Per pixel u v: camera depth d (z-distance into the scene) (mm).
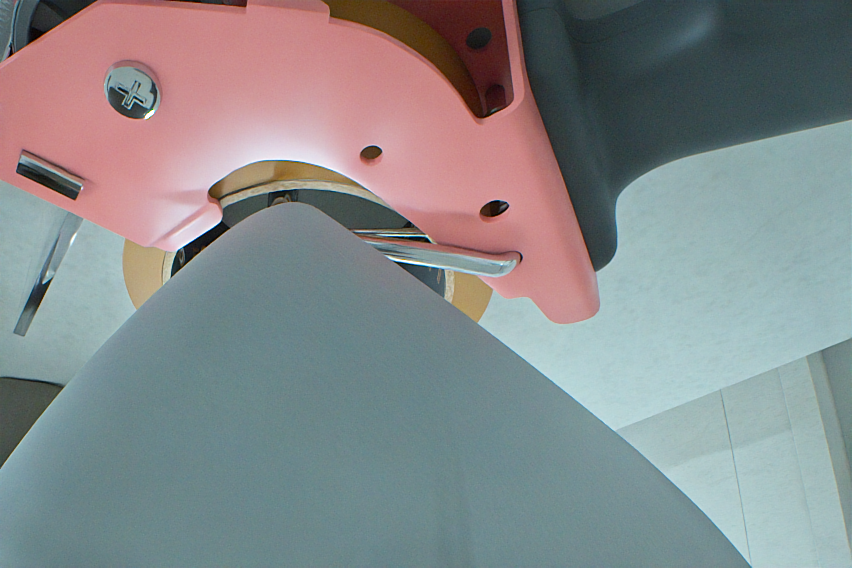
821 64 85
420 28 115
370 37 78
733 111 97
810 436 1132
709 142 104
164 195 112
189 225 122
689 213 166
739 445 1356
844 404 1183
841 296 192
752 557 1297
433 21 117
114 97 89
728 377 251
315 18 76
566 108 95
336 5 110
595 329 229
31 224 191
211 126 95
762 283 191
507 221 111
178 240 127
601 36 96
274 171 110
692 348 234
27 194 178
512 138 92
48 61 84
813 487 1116
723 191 157
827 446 1100
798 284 189
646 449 1589
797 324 210
